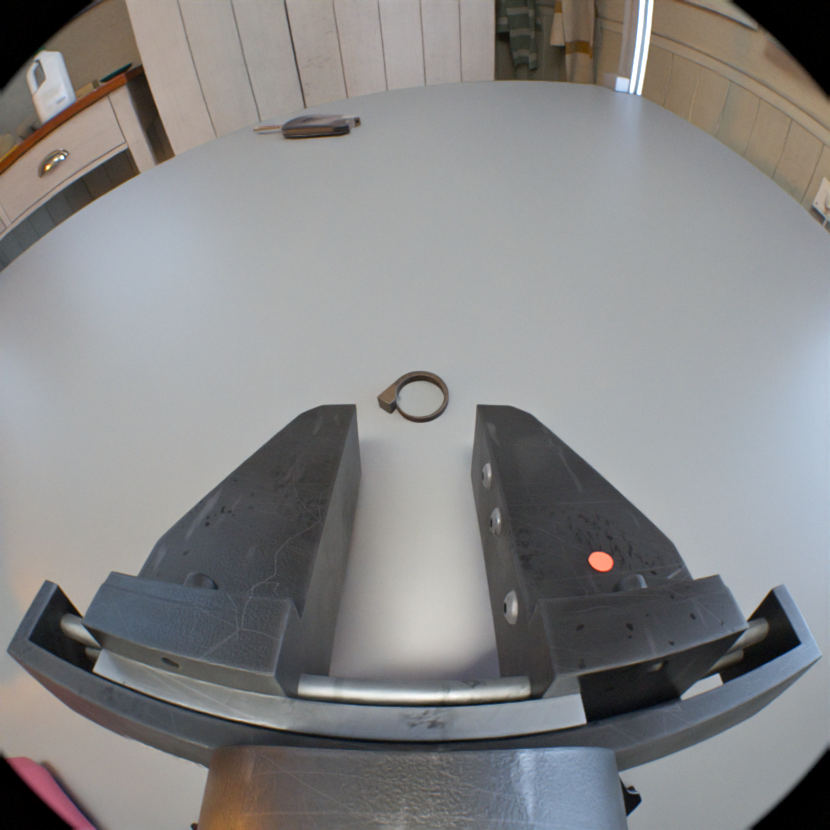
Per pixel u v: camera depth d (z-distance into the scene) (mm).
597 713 51
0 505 137
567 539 71
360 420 149
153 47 422
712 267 187
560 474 89
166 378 166
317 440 101
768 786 56
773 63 301
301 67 626
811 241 219
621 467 133
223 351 171
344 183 239
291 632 51
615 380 151
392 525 129
